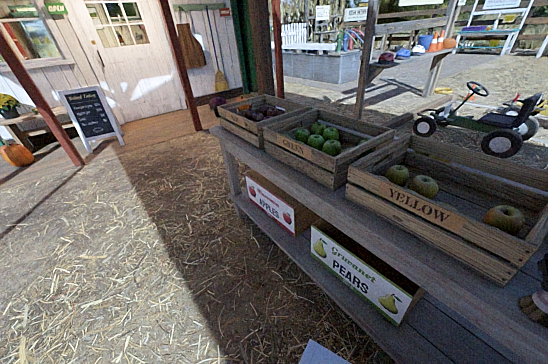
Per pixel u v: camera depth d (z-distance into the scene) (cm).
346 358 99.5
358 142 103.5
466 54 711.6
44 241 172.0
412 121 309.1
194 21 383.4
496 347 80.6
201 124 358.8
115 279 140.5
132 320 119.4
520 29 633.2
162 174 241.1
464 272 52.6
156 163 262.6
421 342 83.4
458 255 53.4
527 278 50.4
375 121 318.6
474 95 380.3
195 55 400.5
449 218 51.6
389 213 64.4
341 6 987.2
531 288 48.6
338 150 93.9
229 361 101.7
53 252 162.3
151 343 109.9
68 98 275.5
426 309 92.5
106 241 167.3
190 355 104.7
